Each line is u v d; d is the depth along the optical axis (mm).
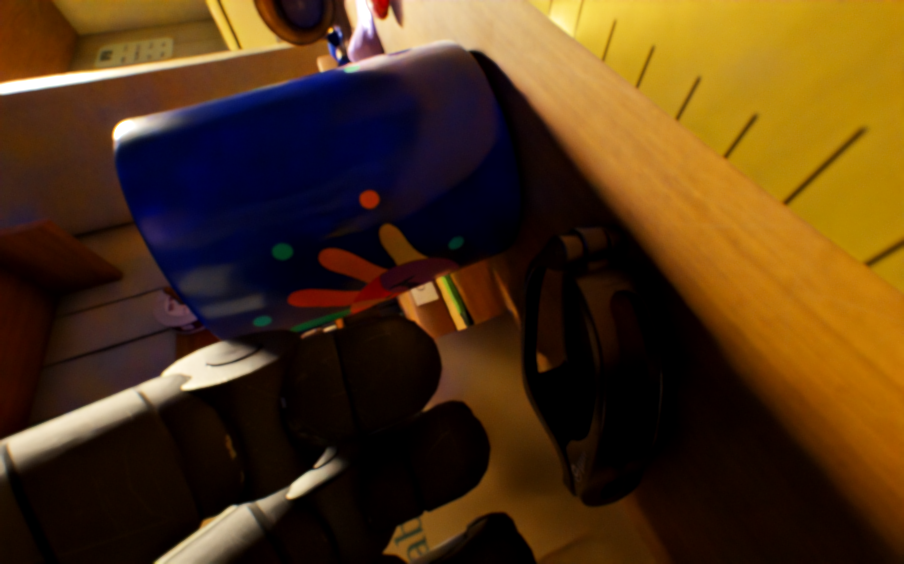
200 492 58
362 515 87
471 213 114
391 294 129
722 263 60
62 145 639
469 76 108
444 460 90
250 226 94
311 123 98
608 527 120
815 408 53
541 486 128
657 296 75
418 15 160
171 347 622
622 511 122
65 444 51
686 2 51
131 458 53
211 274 94
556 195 101
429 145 104
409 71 108
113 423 55
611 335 72
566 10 73
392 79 106
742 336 60
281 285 102
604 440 79
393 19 199
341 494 83
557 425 103
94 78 587
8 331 576
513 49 98
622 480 97
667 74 57
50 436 52
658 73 58
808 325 51
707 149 56
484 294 202
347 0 320
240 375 63
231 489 62
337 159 98
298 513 79
